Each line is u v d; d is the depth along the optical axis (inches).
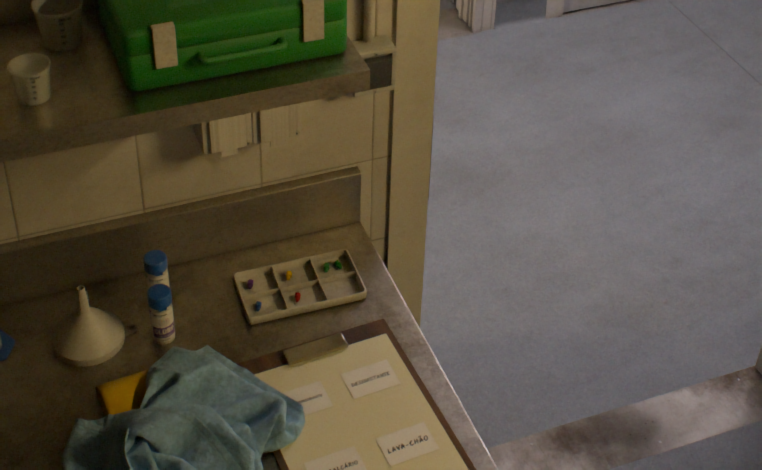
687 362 115.81
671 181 138.07
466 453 62.75
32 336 68.49
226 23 56.53
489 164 139.51
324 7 58.08
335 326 69.87
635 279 124.84
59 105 55.91
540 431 108.54
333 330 69.61
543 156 141.06
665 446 107.56
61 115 55.30
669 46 161.26
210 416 62.08
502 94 150.98
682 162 140.99
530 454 106.36
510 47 159.79
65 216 69.55
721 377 114.37
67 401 64.80
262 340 68.81
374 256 74.75
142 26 55.43
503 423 109.14
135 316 70.00
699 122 147.53
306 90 58.39
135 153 68.95
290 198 74.07
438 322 119.00
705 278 125.30
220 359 67.15
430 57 72.79
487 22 162.35
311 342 68.23
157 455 60.25
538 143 143.05
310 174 74.70
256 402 63.99
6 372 66.29
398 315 70.75
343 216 76.56
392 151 75.82
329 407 64.86
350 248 75.27
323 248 75.19
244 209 73.19
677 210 133.97
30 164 66.73
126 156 68.83
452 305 120.95
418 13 70.63
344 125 73.56
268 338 68.95
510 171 138.59
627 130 145.72
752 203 135.37
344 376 66.63
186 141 69.81
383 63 69.54
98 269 71.54
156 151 69.42
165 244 72.39
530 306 121.19
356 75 59.02
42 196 68.20
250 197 72.89
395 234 79.98
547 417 109.86
